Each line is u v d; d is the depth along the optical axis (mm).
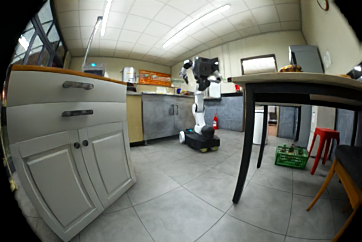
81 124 352
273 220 316
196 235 340
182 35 2436
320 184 348
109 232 257
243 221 384
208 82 1471
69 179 242
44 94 141
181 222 425
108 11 963
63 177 212
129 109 1480
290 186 527
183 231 366
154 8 1305
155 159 1224
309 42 841
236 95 2749
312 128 898
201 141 1408
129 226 342
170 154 1393
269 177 732
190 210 517
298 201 350
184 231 366
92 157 409
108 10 927
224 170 971
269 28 1500
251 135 466
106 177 478
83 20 810
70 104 284
